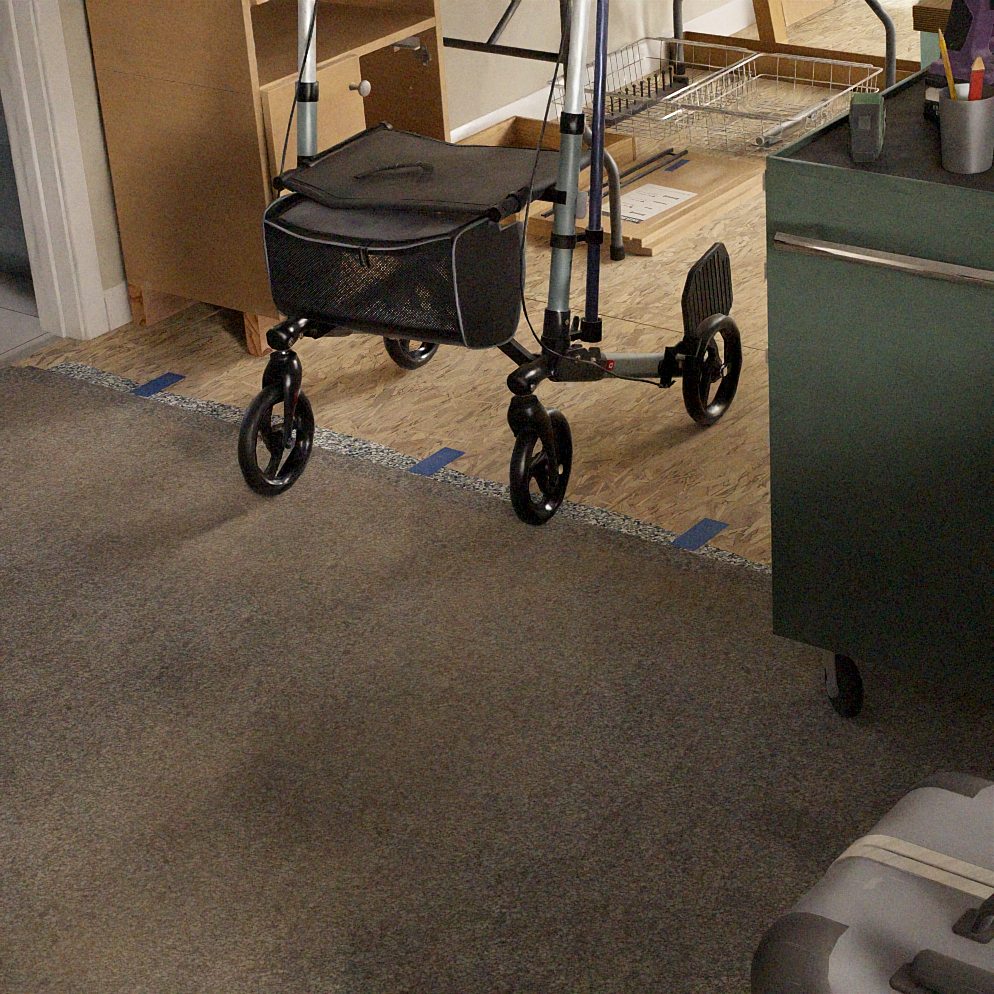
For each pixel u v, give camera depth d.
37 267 4.708
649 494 3.923
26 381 4.546
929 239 2.823
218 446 4.214
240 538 3.882
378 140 3.936
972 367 2.858
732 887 2.929
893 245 2.858
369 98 4.863
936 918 1.707
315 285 3.720
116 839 3.119
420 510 3.929
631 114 5.596
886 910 1.720
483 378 4.405
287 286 3.756
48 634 3.635
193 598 3.707
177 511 3.989
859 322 2.935
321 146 4.447
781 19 6.086
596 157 3.649
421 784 3.186
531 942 2.858
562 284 3.704
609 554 3.742
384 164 3.855
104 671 3.520
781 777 3.141
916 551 3.024
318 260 3.698
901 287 2.875
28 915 2.979
